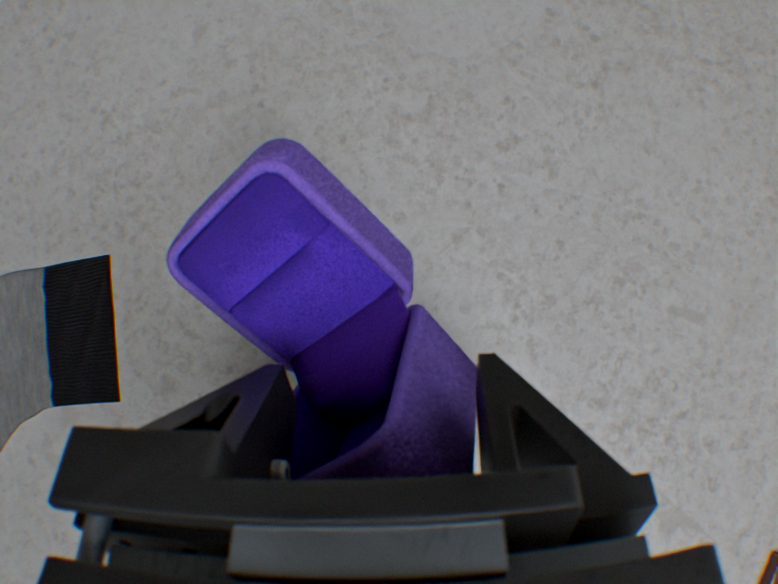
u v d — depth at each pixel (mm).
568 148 284
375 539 74
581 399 269
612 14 294
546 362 271
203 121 284
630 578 63
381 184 281
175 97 286
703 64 291
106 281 269
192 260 158
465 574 69
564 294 275
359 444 167
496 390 121
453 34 291
